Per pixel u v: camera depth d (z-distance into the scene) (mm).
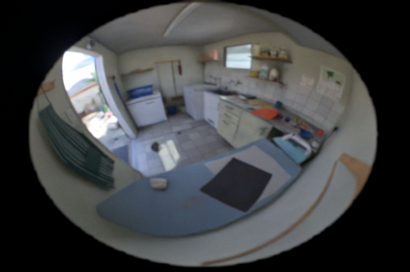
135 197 296
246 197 310
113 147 1606
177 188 359
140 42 738
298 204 137
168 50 1389
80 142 338
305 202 119
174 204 293
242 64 1228
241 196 317
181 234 165
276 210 192
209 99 1707
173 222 217
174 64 1765
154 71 1721
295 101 852
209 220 232
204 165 461
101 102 3666
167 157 1472
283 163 434
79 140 333
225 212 261
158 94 1742
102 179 407
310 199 114
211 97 1619
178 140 1792
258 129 950
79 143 327
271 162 450
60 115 190
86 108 3356
